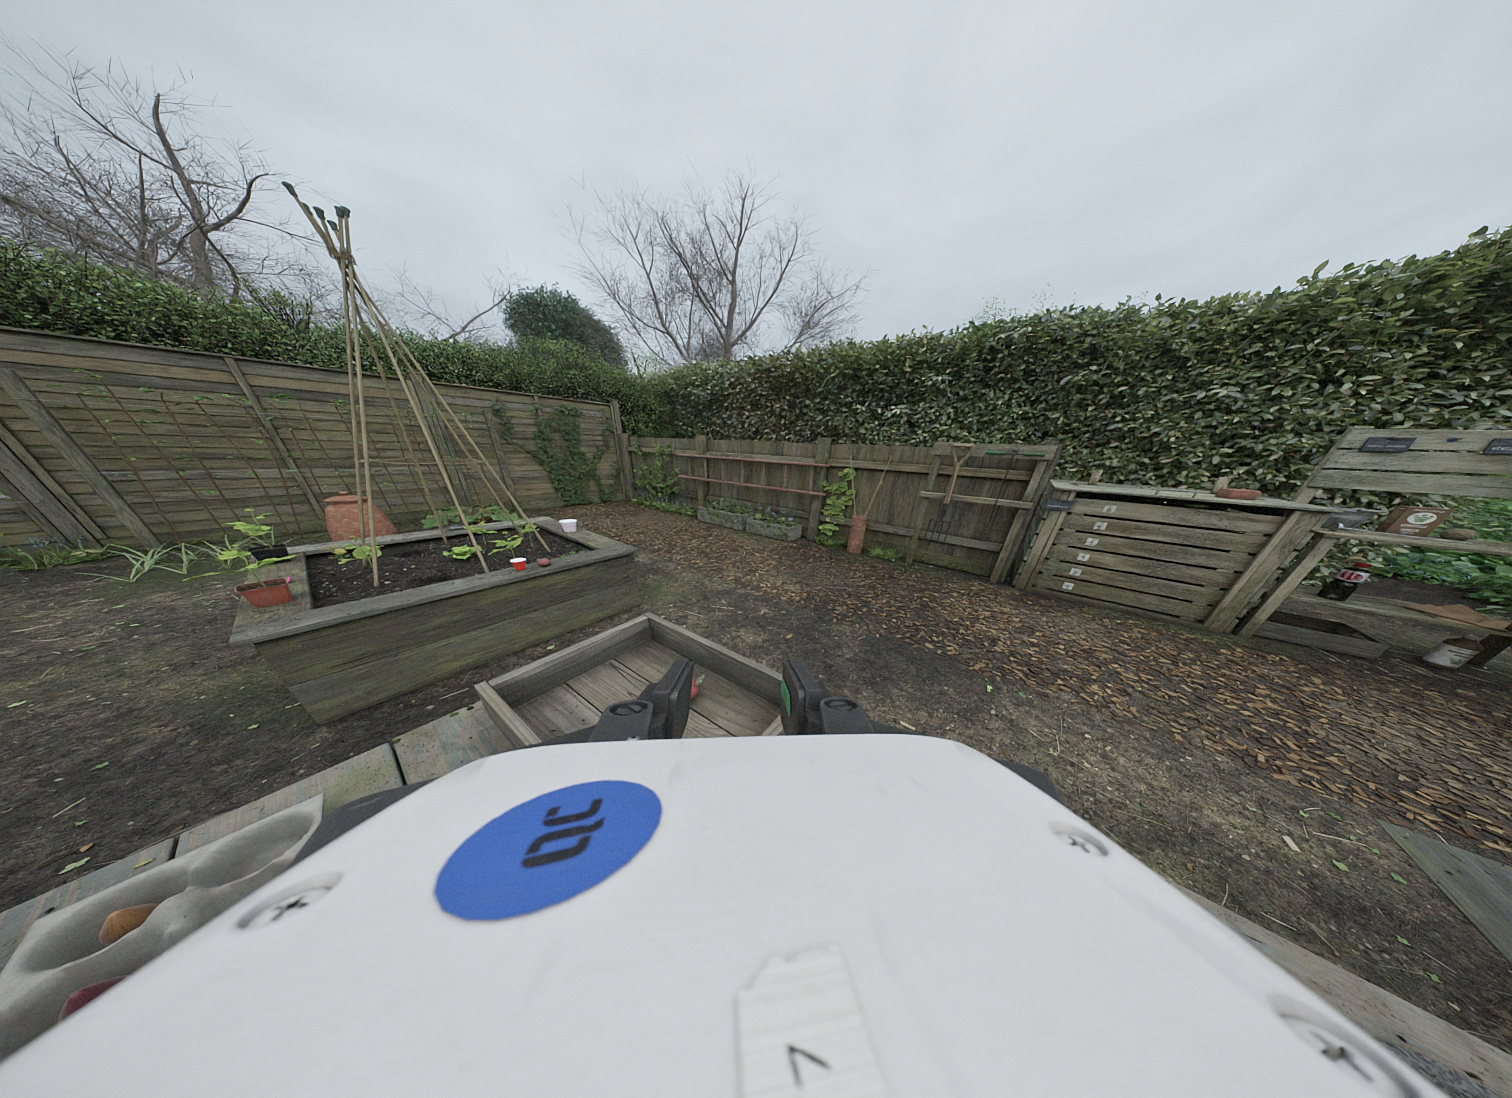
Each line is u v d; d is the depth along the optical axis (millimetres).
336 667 1027
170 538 2419
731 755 56
